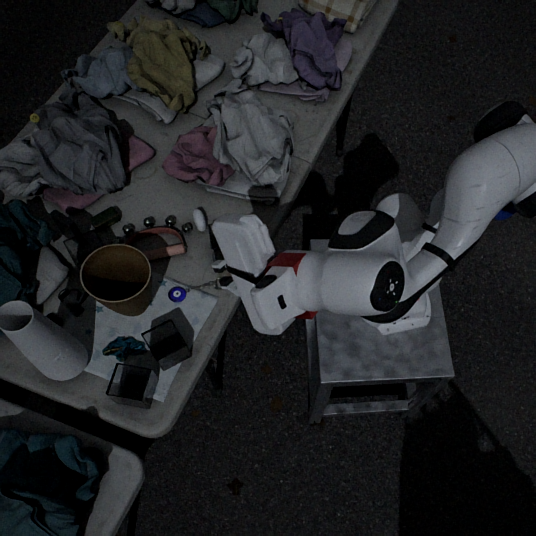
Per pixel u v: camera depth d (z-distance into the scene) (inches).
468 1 113.63
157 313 50.52
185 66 57.72
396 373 56.30
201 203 55.91
